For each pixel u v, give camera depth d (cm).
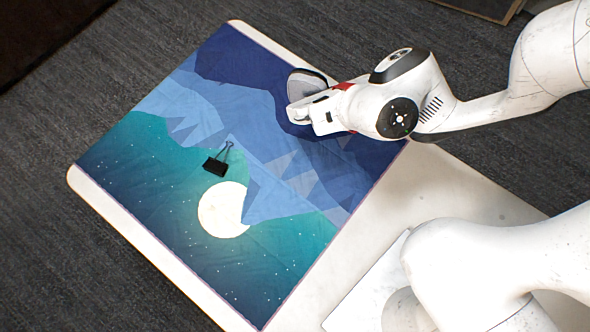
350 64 191.0
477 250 43.6
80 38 203.8
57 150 180.3
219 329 149.2
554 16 48.9
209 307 81.9
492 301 42.2
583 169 166.4
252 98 100.1
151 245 87.3
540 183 165.0
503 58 188.5
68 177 94.2
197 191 91.4
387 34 196.6
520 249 41.4
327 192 90.0
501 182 165.8
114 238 163.9
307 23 201.4
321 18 202.2
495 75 185.2
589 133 172.4
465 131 67.9
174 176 93.1
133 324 151.2
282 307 81.3
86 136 182.4
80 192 92.7
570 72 48.3
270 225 87.7
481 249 43.5
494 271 41.7
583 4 46.9
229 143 95.7
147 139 97.0
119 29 205.0
